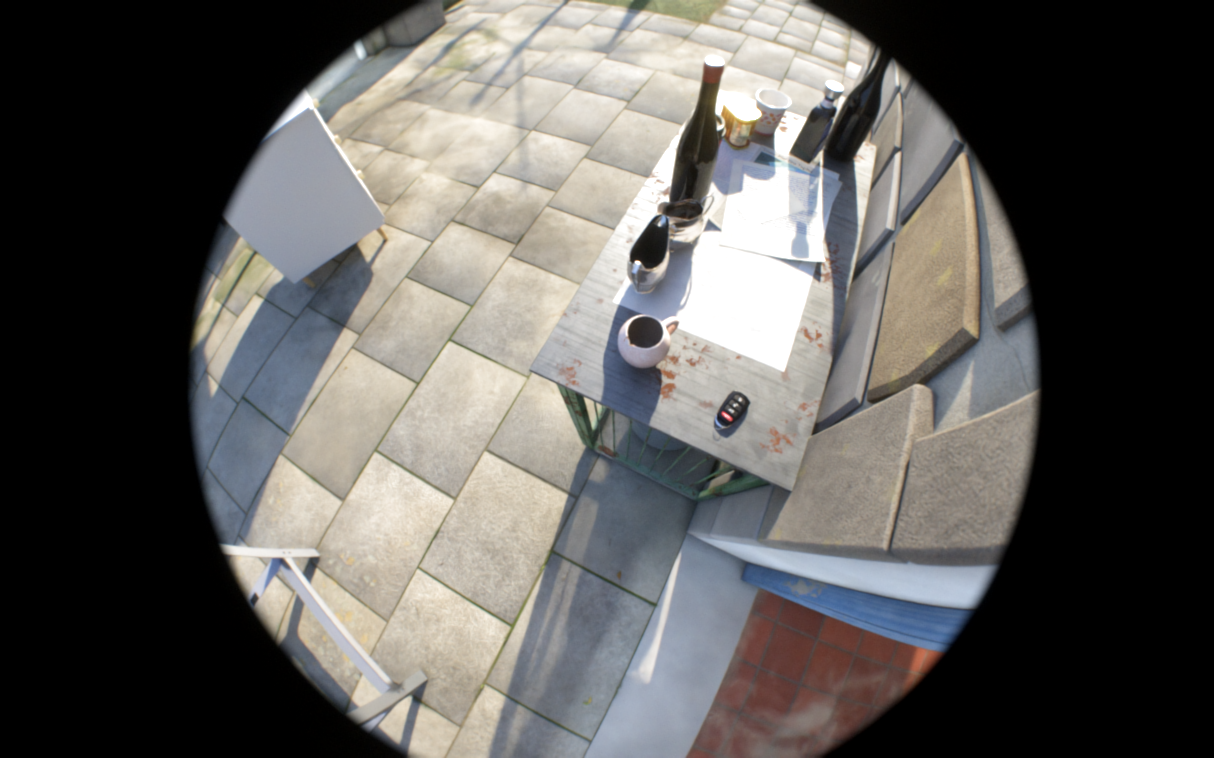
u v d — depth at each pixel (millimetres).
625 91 2192
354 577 1224
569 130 2048
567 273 1679
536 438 1408
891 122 825
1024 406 207
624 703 1091
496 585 1225
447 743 1029
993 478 216
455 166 1956
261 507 1305
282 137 1079
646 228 642
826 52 2481
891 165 727
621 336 589
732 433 605
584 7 2712
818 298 698
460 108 2164
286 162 1165
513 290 1649
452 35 2593
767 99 842
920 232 495
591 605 1202
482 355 1540
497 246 1740
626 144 1995
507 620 1184
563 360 655
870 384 489
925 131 570
